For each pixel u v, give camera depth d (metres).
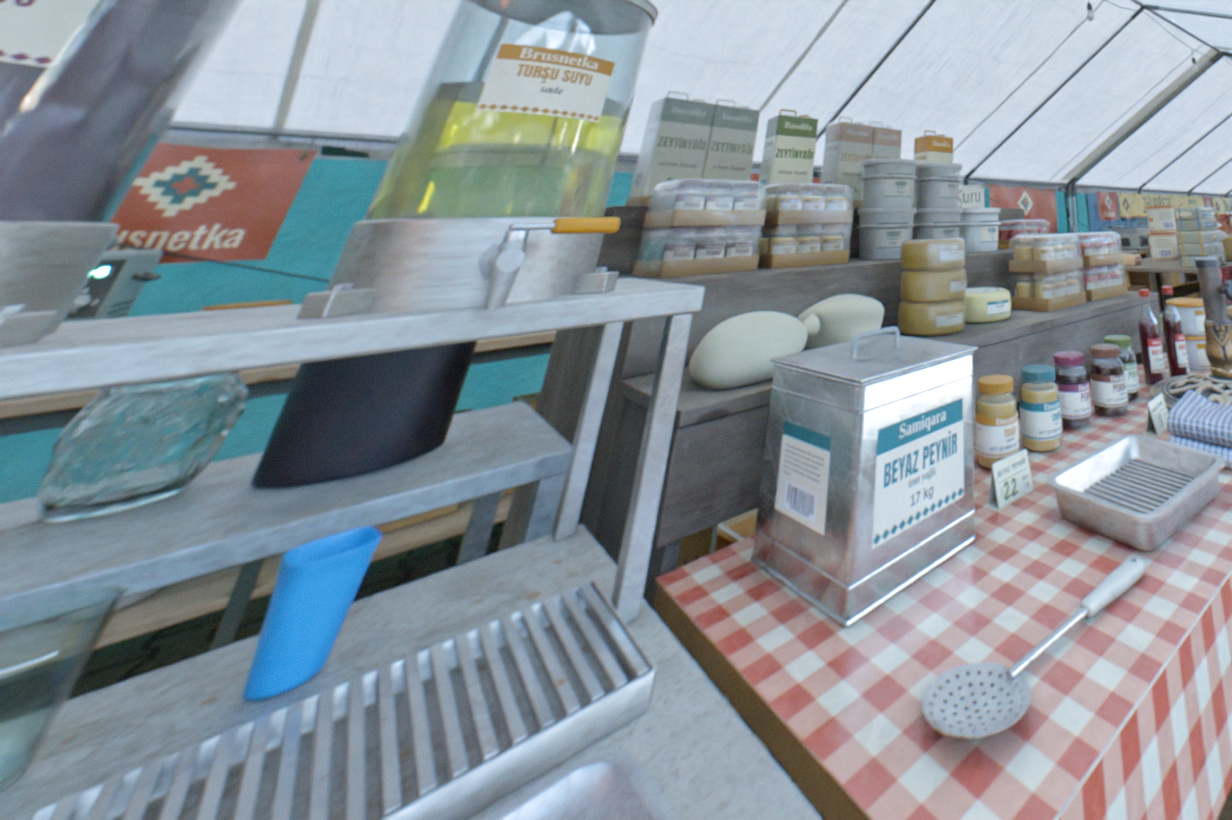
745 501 0.817
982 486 0.919
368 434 0.761
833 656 0.561
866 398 0.695
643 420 0.900
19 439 1.830
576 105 0.682
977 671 0.532
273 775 0.407
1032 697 0.505
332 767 0.412
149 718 0.464
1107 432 1.140
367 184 2.553
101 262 1.628
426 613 0.585
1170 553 0.717
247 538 0.602
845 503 0.654
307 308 0.499
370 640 0.548
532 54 0.663
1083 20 4.465
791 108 3.726
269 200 2.293
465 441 0.863
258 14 2.054
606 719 0.435
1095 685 0.516
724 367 0.889
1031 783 0.427
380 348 0.486
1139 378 1.527
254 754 0.396
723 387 0.884
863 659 0.556
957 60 4.034
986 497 0.881
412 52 2.412
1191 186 9.587
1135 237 6.413
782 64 3.384
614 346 0.819
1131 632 0.581
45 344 0.399
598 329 1.174
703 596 0.661
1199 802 0.518
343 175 2.514
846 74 3.721
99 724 0.460
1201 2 4.108
